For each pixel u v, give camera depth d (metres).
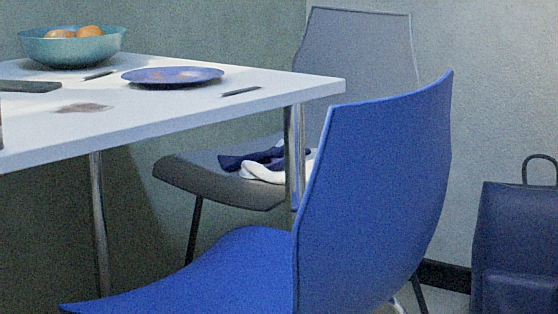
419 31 2.660
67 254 2.152
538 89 2.503
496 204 2.337
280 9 2.749
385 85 2.312
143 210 2.358
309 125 2.433
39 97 1.553
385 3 2.704
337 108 1.153
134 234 2.336
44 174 2.081
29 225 2.052
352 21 2.388
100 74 1.764
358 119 1.184
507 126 2.562
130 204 2.319
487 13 2.548
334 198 1.181
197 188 2.080
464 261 2.687
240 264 1.586
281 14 2.755
